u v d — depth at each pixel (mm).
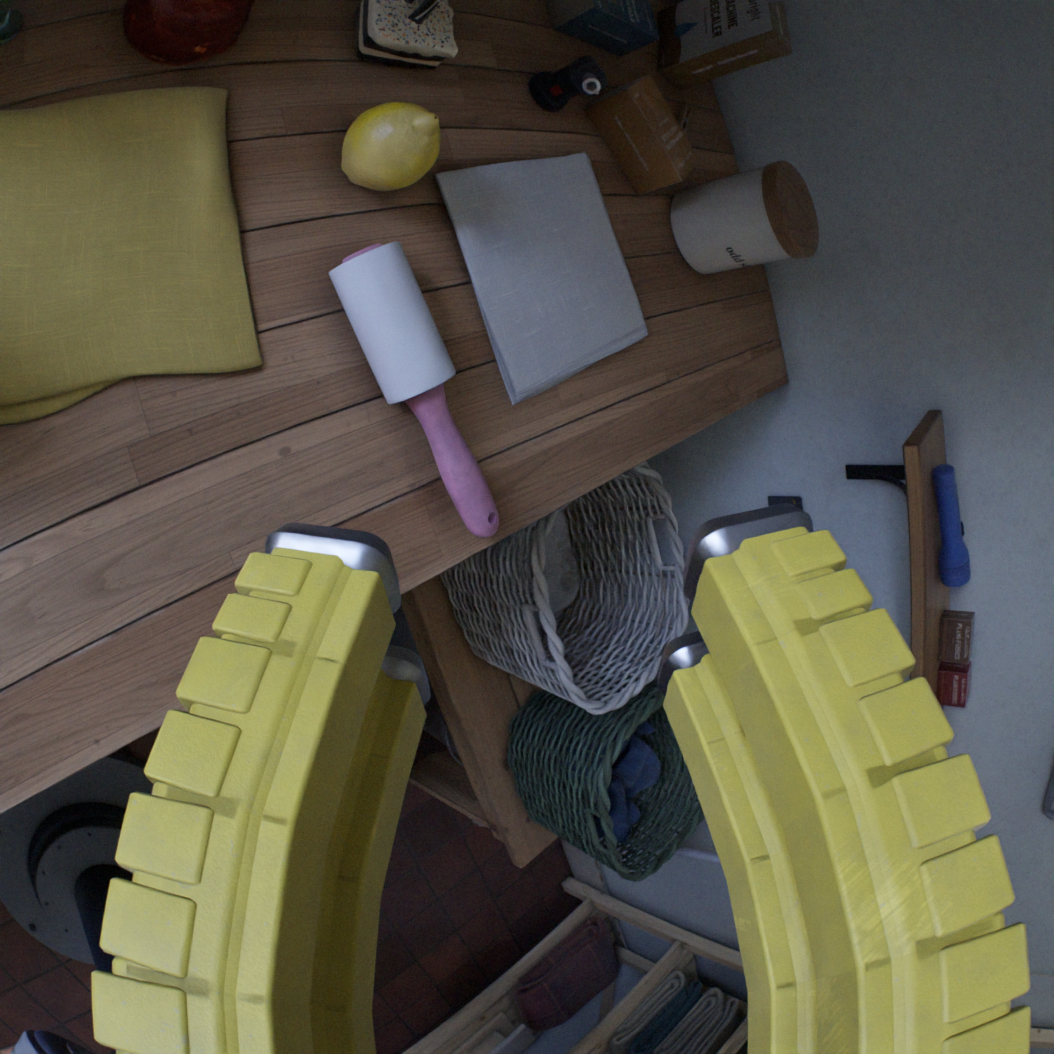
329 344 417
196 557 360
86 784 948
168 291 332
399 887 1511
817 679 72
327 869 83
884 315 757
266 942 51
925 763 63
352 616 81
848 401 845
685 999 1454
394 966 1490
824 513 940
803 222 626
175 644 350
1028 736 780
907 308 730
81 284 292
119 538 325
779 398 922
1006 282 616
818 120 696
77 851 845
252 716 69
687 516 1133
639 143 585
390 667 108
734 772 95
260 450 387
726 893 1472
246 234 367
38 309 275
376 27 369
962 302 671
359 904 81
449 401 488
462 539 502
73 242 284
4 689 270
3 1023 677
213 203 338
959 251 646
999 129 531
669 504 1055
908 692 69
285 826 61
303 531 89
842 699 70
